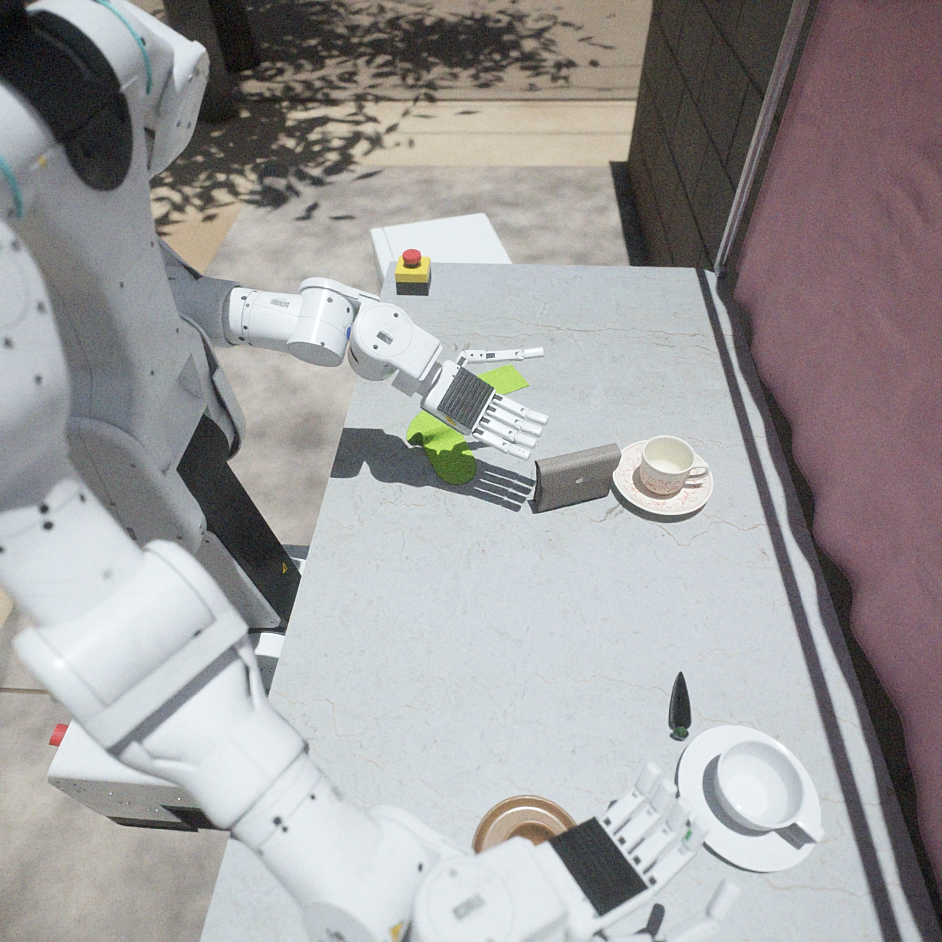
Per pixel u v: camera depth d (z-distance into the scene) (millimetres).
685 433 1109
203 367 831
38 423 429
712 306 1344
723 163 1900
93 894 1341
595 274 1431
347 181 3408
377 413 1157
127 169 582
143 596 476
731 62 1842
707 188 2029
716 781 700
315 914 495
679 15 2429
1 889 1350
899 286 797
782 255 1158
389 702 815
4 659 1686
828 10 1039
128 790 1174
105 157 547
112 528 488
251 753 498
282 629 1105
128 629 463
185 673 484
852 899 670
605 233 3010
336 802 518
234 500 945
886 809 724
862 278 900
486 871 501
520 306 1359
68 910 1324
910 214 792
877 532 842
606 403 1161
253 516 997
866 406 873
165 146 728
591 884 548
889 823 715
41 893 1344
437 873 493
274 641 1090
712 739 762
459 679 833
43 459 445
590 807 732
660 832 588
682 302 1356
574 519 995
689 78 2270
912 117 786
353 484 1050
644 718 795
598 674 833
